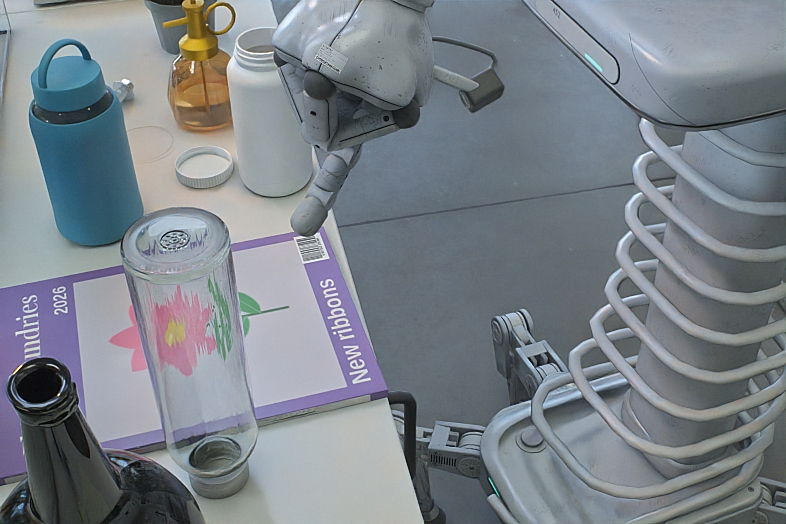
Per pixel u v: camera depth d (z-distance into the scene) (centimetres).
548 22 100.7
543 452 153.7
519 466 151.8
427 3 60.9
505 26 310.8
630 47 88.7
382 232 237.3
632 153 260.5
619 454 153.3
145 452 76.2
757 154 107.0
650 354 145.2
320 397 79.1
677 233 130.7
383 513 72.2
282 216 97.4
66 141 86.2
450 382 202.3
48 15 128.1
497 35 306.6
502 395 199.7
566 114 274.2
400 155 260.3
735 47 86.7
